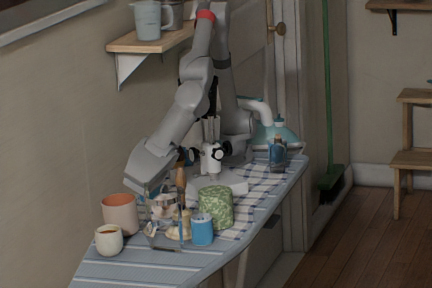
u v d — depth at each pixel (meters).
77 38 2.648
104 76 2.797
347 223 4.944
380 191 5.308
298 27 4.381
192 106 2.543
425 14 5.071
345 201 5.206
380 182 5.363
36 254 2.511
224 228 2.554
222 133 2.995
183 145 2.834
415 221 4.922
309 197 4.641
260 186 2.827
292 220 4.630
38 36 2.473
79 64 2.664
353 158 5.390
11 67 2.370
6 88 2.355
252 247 4.281
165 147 2.525
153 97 3.096
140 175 2.487
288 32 4.394
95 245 2.515
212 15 2.688
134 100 2.976
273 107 4.451
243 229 2.554
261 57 4.312
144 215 2.675
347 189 5.302
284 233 4.648
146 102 3.052
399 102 5.233
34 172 2.485
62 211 2.619
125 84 2.918
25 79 2.428
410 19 5.100
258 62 4.280
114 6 2.832
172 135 2.534
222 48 2.816
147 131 3.068
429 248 4.630
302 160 3.008
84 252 2.739
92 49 2.727
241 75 4.096
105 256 2.451
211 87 2.778
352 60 5.246
